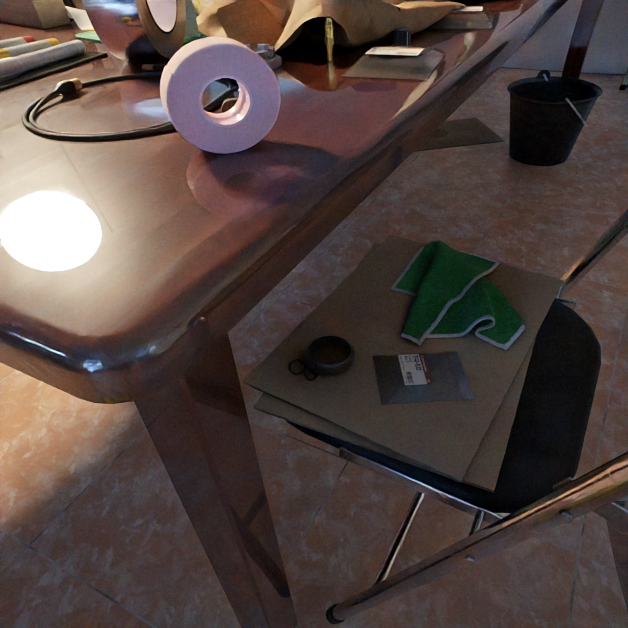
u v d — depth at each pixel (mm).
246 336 1295
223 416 392
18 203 303
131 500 958
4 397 1178
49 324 213
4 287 236
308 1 497
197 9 711
